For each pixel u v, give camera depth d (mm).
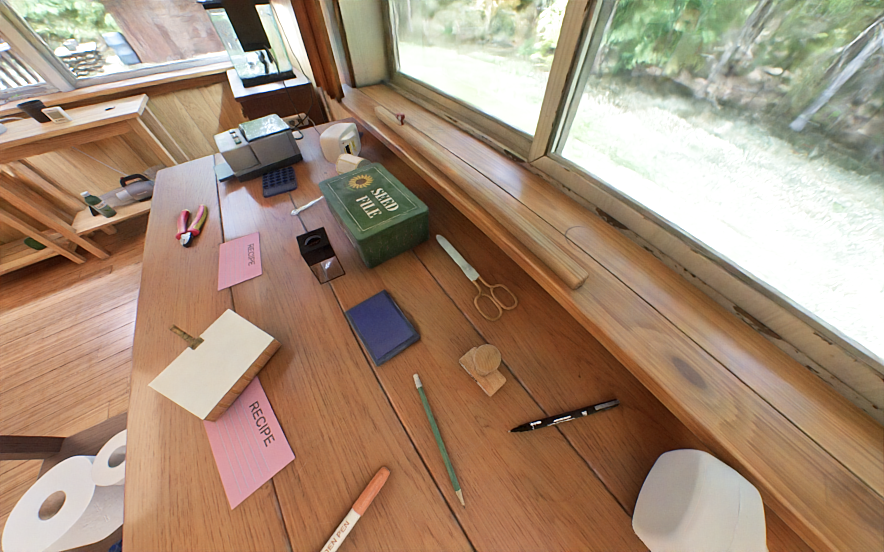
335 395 311
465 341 364
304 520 234
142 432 268
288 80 1194
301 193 563
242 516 232
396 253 446
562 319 391
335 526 233
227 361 287
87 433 478
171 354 327
